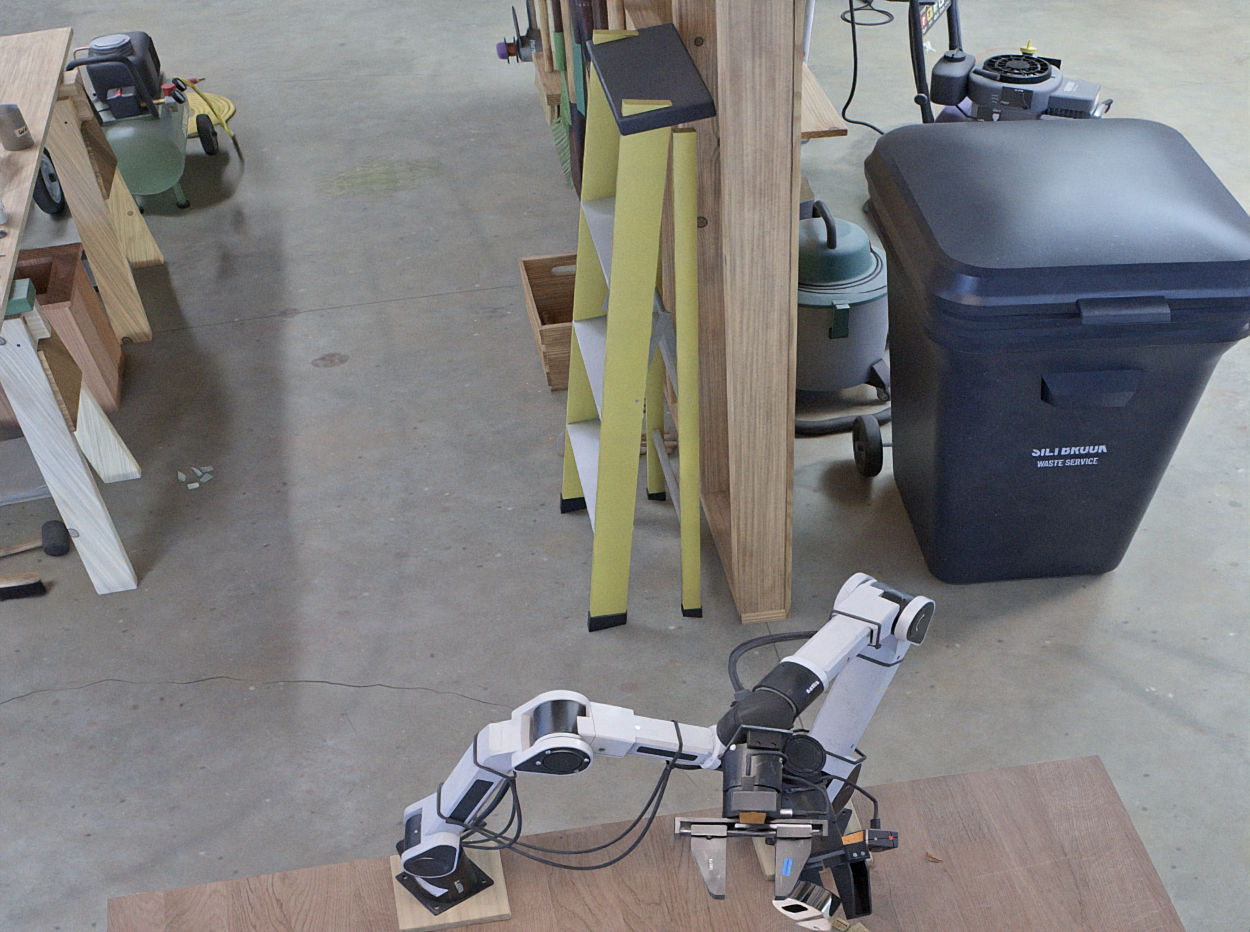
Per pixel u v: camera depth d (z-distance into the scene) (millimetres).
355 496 3339
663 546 3230
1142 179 2368
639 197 2156
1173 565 3200
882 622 1569
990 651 3047
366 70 4683
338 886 1873
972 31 4842
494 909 1832
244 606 3136
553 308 3716
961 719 2940
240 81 4663
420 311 3782
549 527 3269
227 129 4307
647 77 2082
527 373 3609
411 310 3785
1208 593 3151
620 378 2482
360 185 4197
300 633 3087
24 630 3107
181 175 4023
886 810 1939
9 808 2825
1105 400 2544
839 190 4145
